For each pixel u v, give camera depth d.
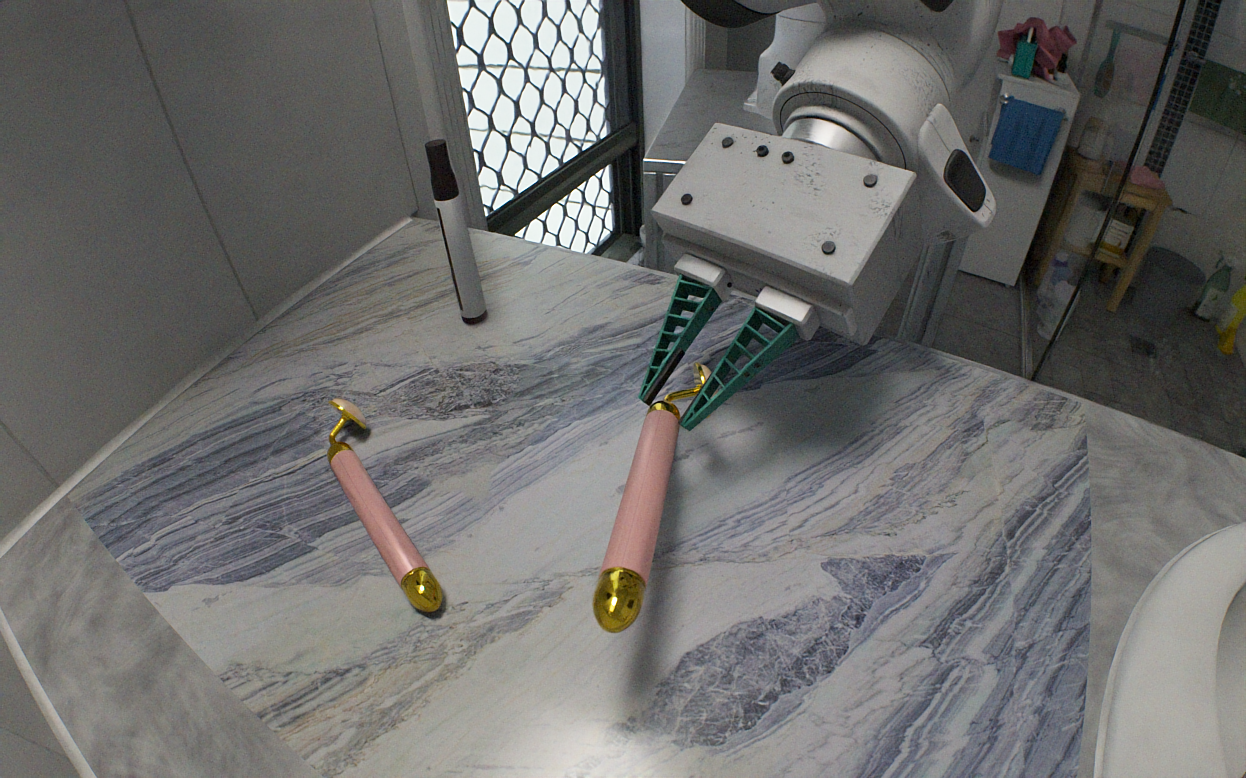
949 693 0.224
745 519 0.301
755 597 0.269
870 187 0.243
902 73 0.249
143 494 0.334
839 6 0.269
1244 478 0.280
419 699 0.242
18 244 0.273
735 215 0.273
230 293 0.429
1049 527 0.277
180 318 0.395
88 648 0.256
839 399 0.358
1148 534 0.265
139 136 0.321
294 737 0.228
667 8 0.972
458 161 0.605
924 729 0.215
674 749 0.222
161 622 0.270
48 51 0.247
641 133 1.166
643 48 1.048
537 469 0.334
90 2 0.256
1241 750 0.247
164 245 0.366
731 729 0.226
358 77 0.462
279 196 0.439
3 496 0.299
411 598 0.265
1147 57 1.286
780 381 0.372
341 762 0.221
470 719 0.235
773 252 0.256
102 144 0.301
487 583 0.284
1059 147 1.387
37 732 0.200
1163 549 0.257
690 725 0.229
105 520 0.319
